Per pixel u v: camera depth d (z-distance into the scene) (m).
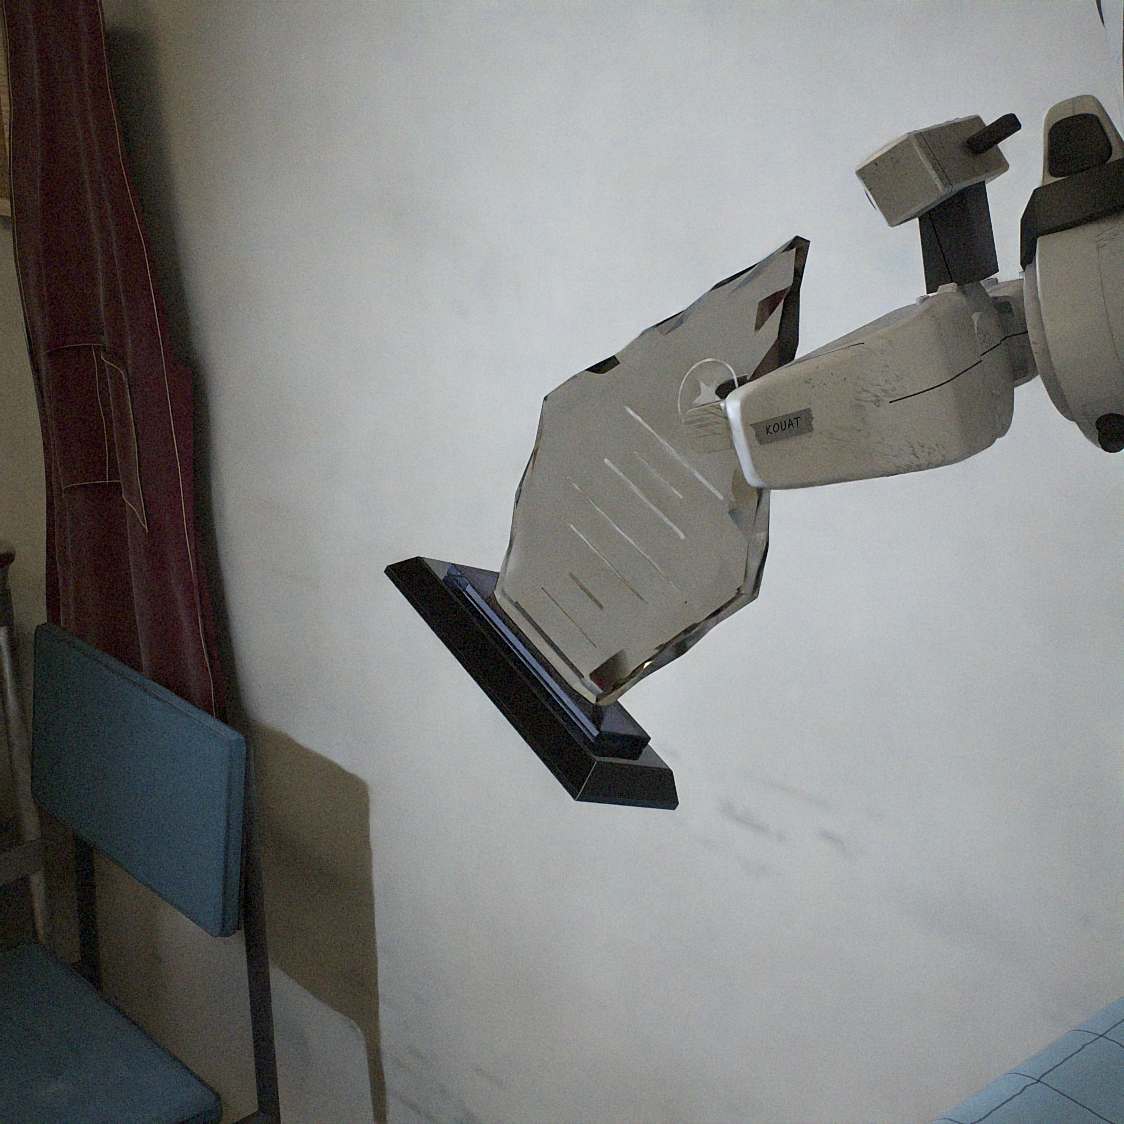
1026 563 1.372
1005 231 1.319
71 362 2.152
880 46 1.355
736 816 1.644
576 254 1.619
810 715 1.556
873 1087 1.605
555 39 1.577
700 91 1.481
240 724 2.179
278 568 2.049
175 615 2.145
